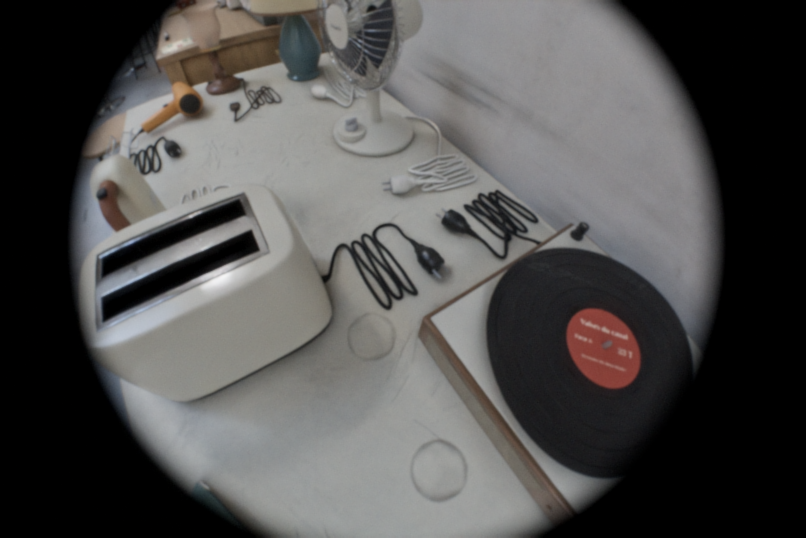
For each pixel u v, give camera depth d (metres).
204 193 0.591
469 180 0.647
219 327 0.267
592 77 0.416
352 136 0.672
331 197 0.596
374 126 0.700
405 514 0.292
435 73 0.726
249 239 0.303
